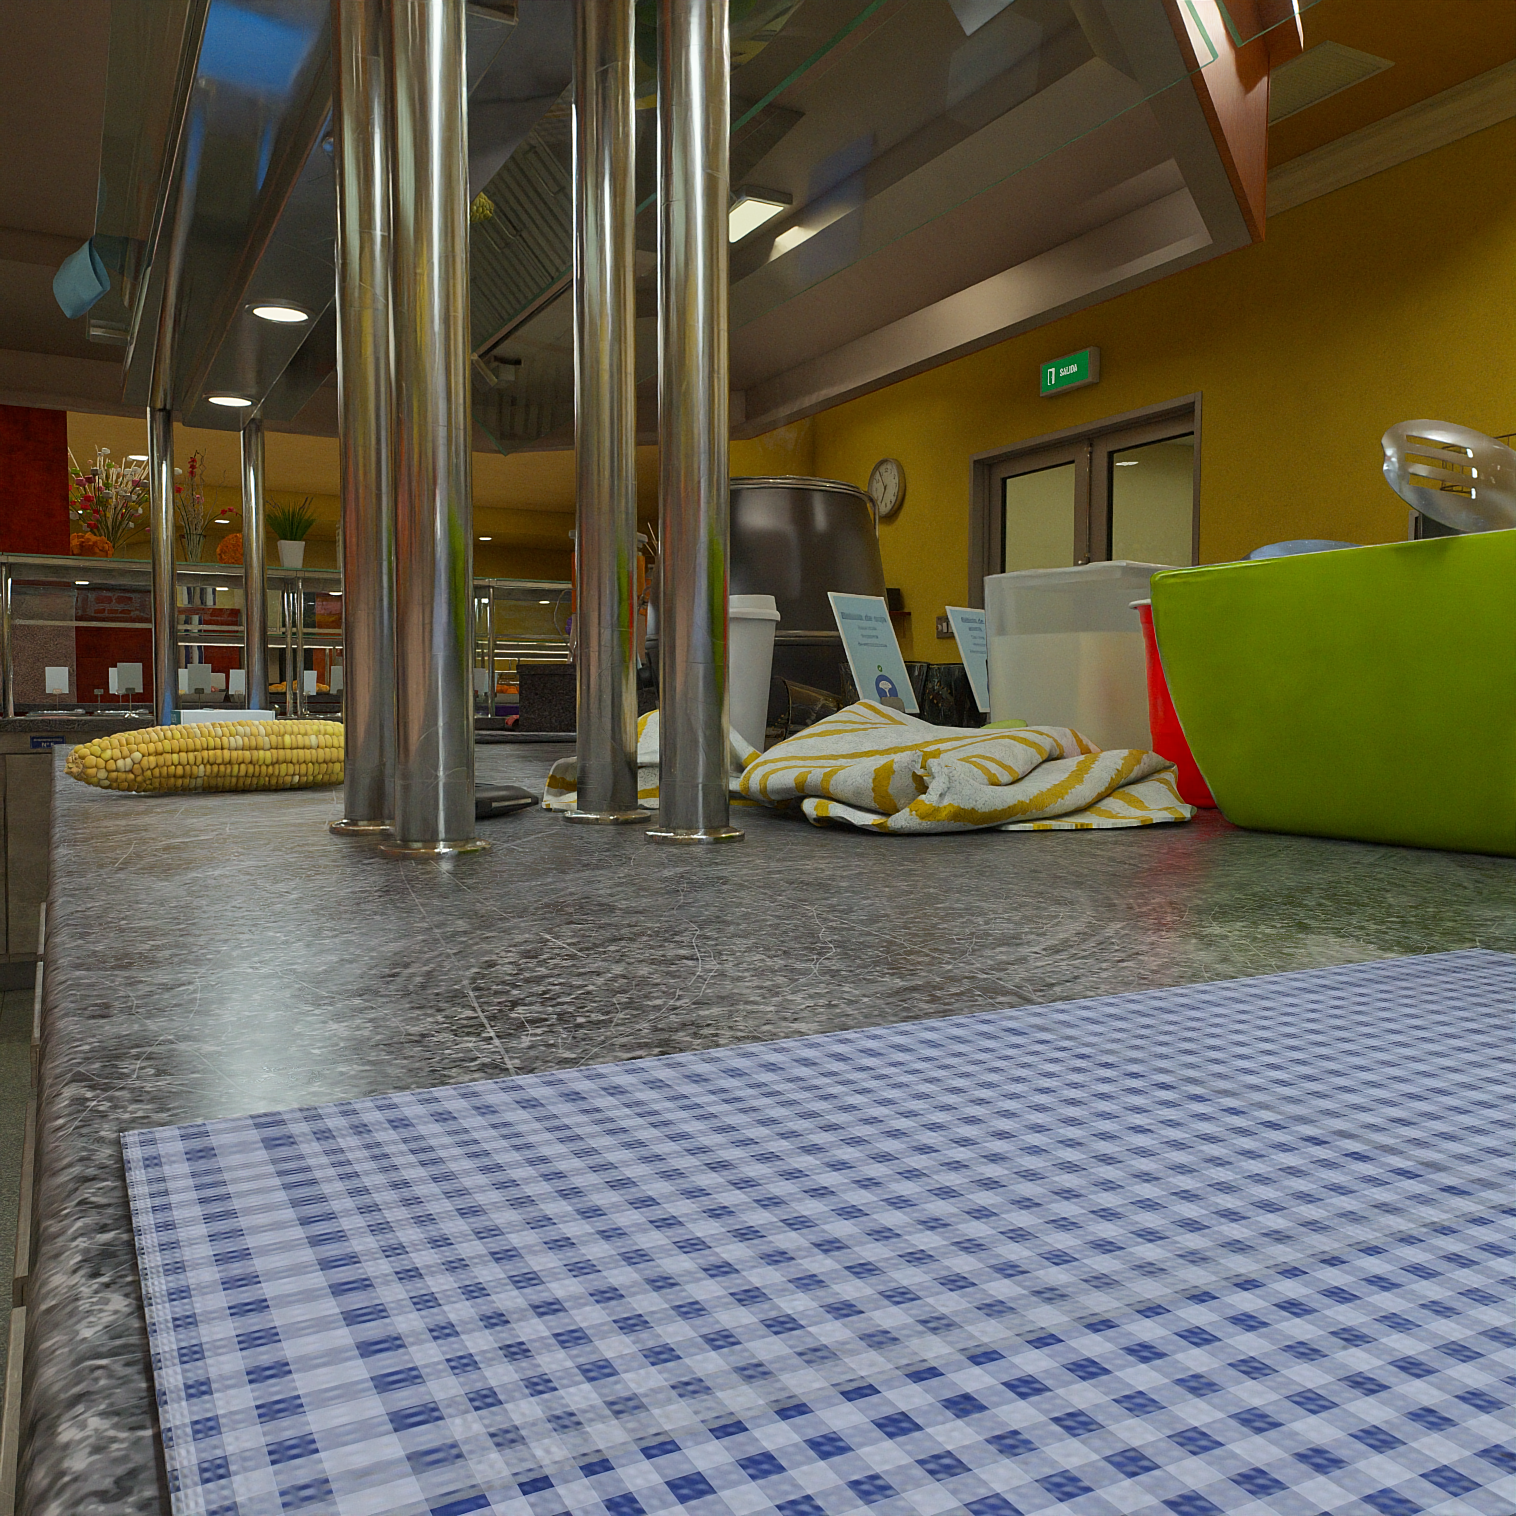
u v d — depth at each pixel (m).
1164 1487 0.097
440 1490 0.095
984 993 0.263
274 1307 0.124
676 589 0.538
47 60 2.925
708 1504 0.094
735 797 0.737
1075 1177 0.159
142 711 5.061
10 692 4.434
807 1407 0.107
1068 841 0.553
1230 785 0.594
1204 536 5.226
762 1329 0.120
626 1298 0.126
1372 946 0.316
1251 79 2.467
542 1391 0.109
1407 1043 0.222
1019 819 0.604
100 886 0.416
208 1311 0.123
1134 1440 0.103
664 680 0.544
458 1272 0.131
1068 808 0.629
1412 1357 0.117
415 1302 0.125
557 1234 0.141
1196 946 0.315
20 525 6.303
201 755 0.829
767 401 4.513
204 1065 0.211
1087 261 3.113
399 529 0.488
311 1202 0.150
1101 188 2.971
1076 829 0.605
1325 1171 0.162
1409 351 4.441
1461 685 0.487
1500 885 0.424
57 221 3.887
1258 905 0.379
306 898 0.390
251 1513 0.093
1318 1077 0.202
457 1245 0.138
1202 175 2.355
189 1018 0.242
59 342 4.223
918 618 6.962
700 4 0.528
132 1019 0.242
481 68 0.718
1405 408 4.455
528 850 0.516
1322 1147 0.170
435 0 0.478
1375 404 4.554
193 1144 0.169
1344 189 4.655
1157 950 0.310
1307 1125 0.179
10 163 3.479
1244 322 5.041
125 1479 0.100
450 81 0.483
